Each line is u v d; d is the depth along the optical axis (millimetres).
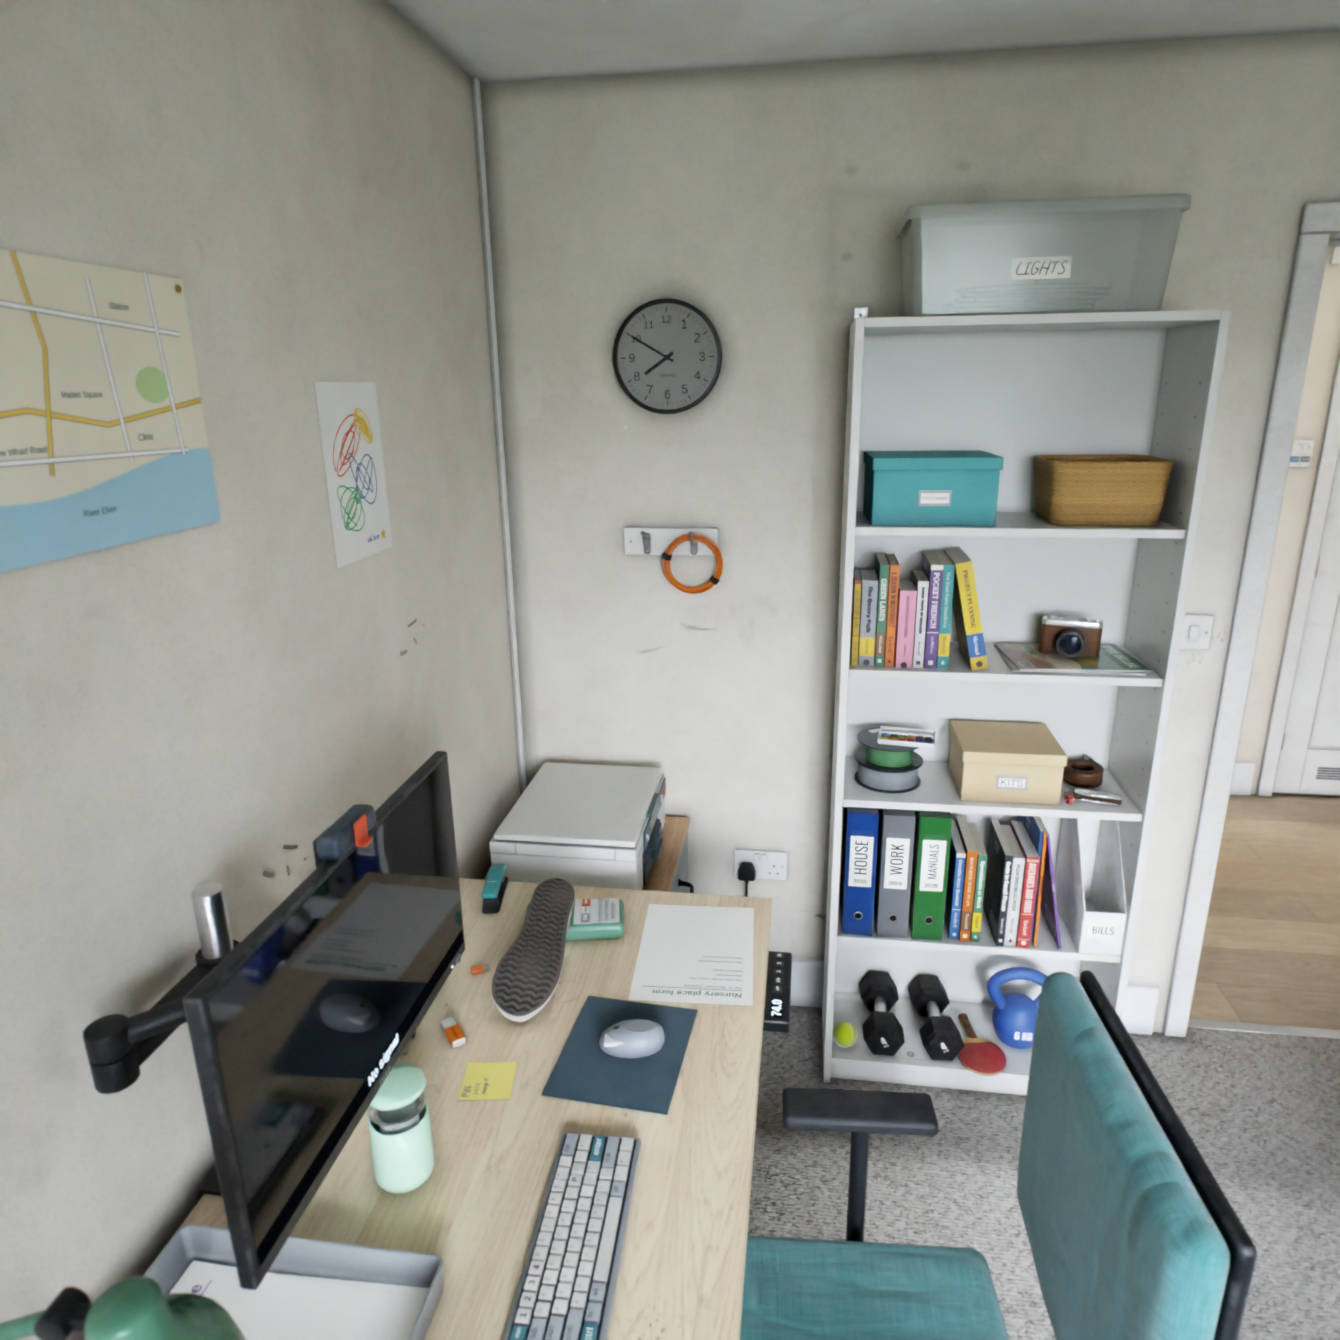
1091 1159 998
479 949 1682
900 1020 2464
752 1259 1343
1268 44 1842
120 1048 936
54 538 936
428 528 1868
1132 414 2041
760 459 2223
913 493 1933
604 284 2157
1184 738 2273
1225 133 1895
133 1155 1080
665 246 2113
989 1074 2263
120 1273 1064
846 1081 2357
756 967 1619
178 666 1133
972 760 2083
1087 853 2347
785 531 2265
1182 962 2431
